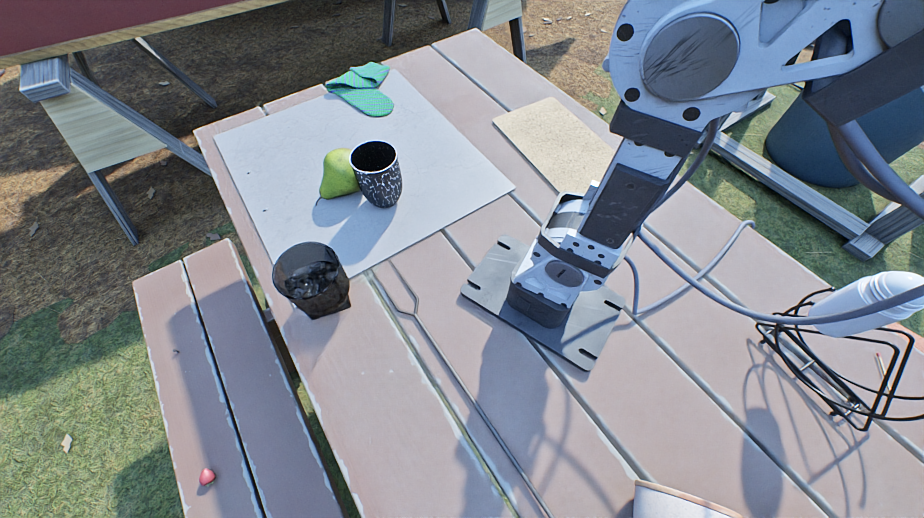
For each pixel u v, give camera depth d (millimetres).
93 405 1149
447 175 650
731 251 567
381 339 494
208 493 656
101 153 1166
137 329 1283
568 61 2159
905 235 1484
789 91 1998
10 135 1832
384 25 2210
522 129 713
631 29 186
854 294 354
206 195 1614
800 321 284
